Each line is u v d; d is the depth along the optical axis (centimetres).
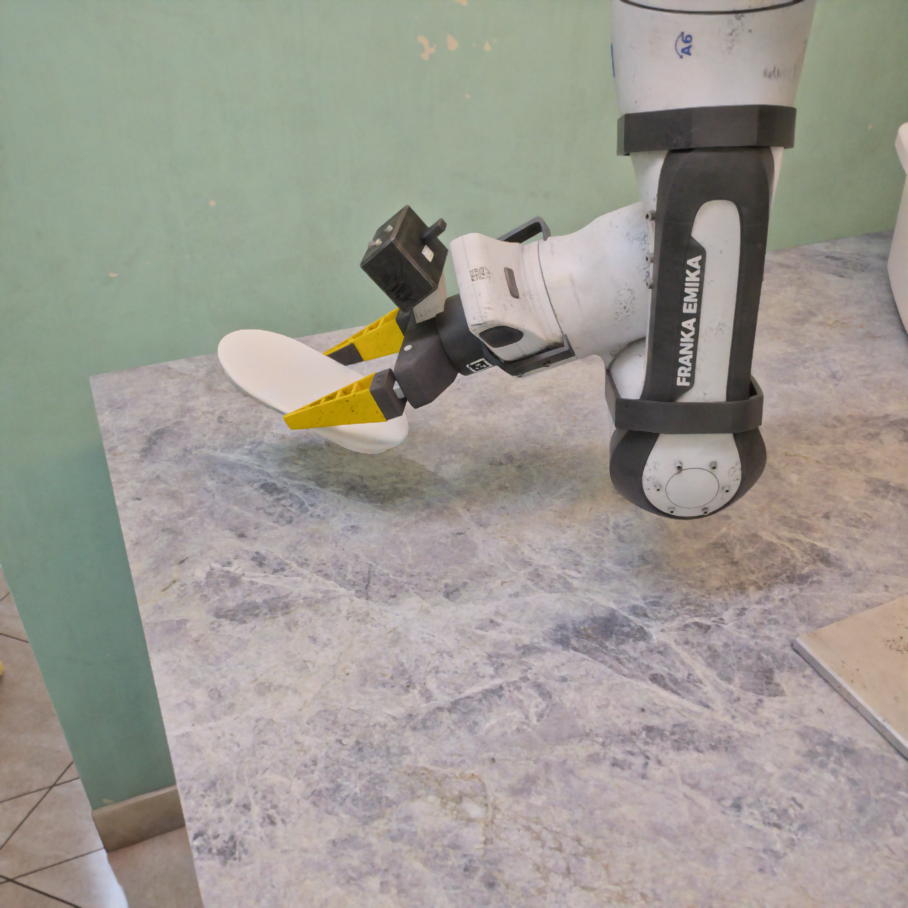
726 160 46.1
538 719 54.7
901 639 59.1
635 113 47.7
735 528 70.4
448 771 51.5
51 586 110.0
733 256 48.6
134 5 80.8
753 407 53.6
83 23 80.0
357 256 102.5
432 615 62.0
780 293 108.2
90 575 111.4
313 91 90.9
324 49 89.1
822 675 57.6
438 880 46.1
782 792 50.6
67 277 91.2
